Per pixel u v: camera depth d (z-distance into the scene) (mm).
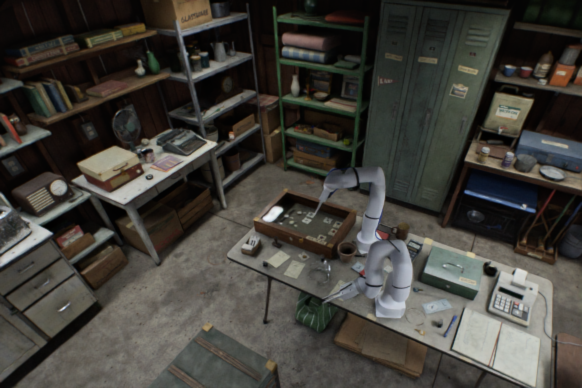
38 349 2189
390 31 2524
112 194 2406
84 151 2661
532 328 1645
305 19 2804
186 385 1655
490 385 2173
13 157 2134
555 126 2855
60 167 2541
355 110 3170
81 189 2704
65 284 2209
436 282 1798
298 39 2963
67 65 2336
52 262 2283
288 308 2607
